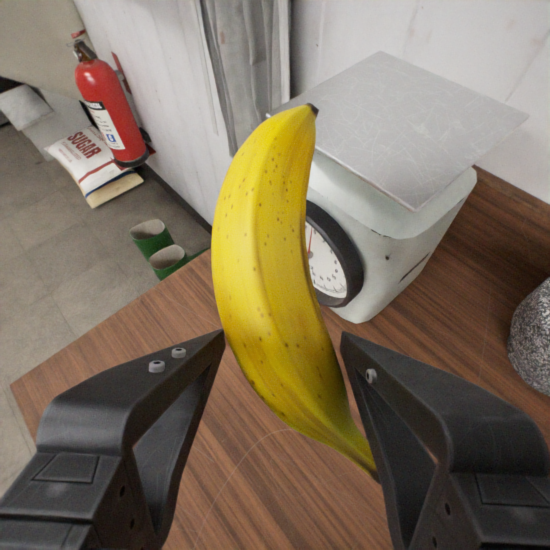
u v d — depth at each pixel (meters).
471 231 0.448
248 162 0.146
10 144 2.025
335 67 0.493
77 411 0.071
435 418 0.069
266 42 0.499
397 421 0.107
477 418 0.067
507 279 0.407
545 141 0.348
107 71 1.123
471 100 0.268
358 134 0.252
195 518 0.295
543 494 0.060
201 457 0.320
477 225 0.442
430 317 0.385
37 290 1.467
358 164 0.234
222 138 0.907
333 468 0.311
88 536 0.057
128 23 0.931
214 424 0.335
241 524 0.292
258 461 0.316
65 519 0.058
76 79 1.119
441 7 0.349
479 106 0.264
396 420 0.107
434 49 0.377
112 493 0.065
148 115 1.261
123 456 0.069
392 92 0.279
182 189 1.503
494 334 0.372
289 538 0.285
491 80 0.353
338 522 0.290
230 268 0.133
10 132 2.090
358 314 0.363
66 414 0.070
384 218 0.263
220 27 0.557
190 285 0.421
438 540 0.068
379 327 0.382
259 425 0.333
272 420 0.335
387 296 0.350
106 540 0.063
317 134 0.254
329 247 0.307
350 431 0.123
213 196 1.241
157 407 0.083
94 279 1.485
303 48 0.517
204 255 0.445
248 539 0.286
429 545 0.072
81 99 1.361
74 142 1.693
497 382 0.345
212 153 1.017
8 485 1.081
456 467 0.064
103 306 1.411
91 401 0.073
